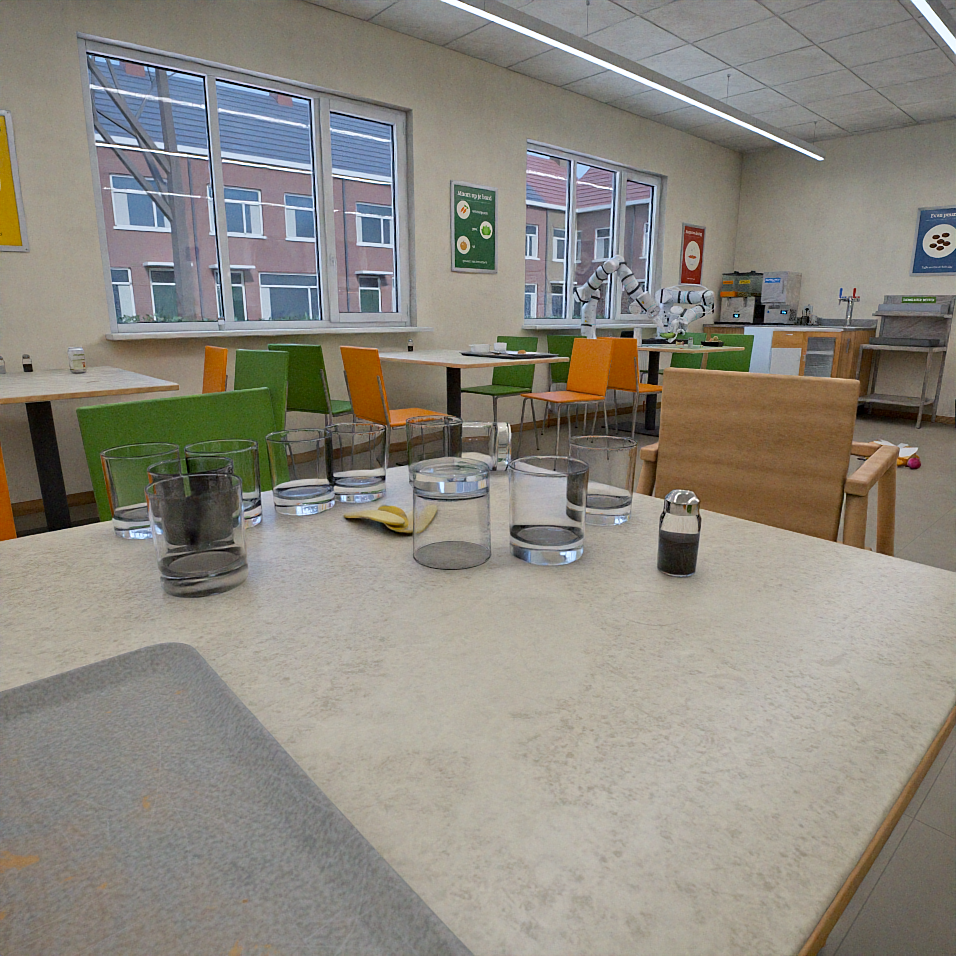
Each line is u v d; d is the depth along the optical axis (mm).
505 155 4766
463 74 4376
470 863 285
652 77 4027
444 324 4701
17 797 311
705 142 6467
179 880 267
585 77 4783
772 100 5185
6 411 3022
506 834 302
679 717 391
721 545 686
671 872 279
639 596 562
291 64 3591
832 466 911
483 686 425
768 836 298
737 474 1006
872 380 6374
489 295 4934
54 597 553
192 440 1256
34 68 2817
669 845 294
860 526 902
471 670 444
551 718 391
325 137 3868
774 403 948
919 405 5656
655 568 624
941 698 406
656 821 309
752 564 633
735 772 342
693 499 587
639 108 5477
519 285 5124
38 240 2971
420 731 378
